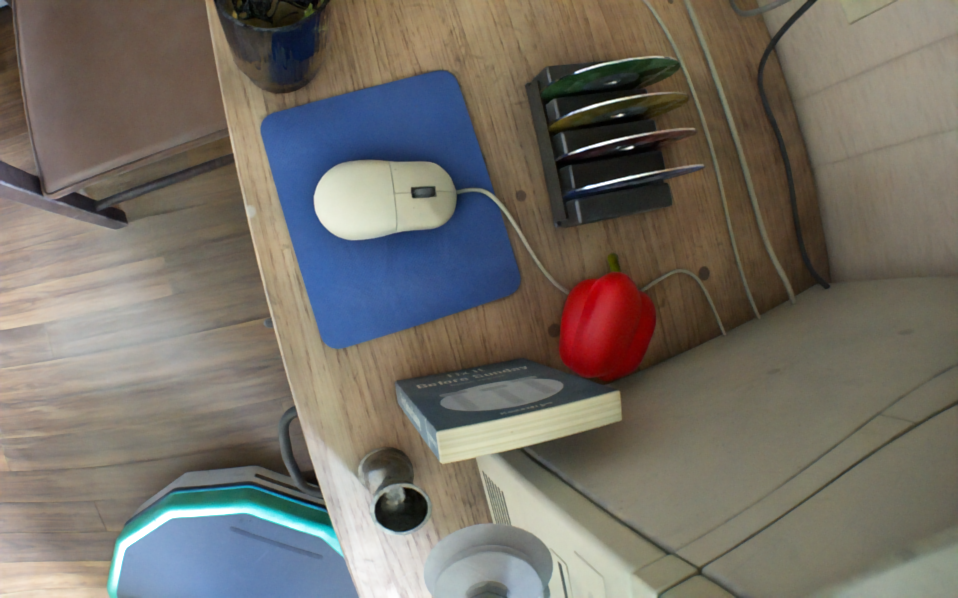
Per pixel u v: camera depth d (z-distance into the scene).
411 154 0.518
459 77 0.536
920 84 0.400
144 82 0.786
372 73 0.527
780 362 0.380
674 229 0.544
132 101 0.780
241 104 0.510
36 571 1.045
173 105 0.786
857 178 0.515
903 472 0.178
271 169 0.502
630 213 0.492
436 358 0.502
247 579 0.900
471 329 0.508
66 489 1.099
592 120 0.486
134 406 1.153
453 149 0.523
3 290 1.144
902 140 0.436
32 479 1.088
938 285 0.351
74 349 1.152
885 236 0.480
